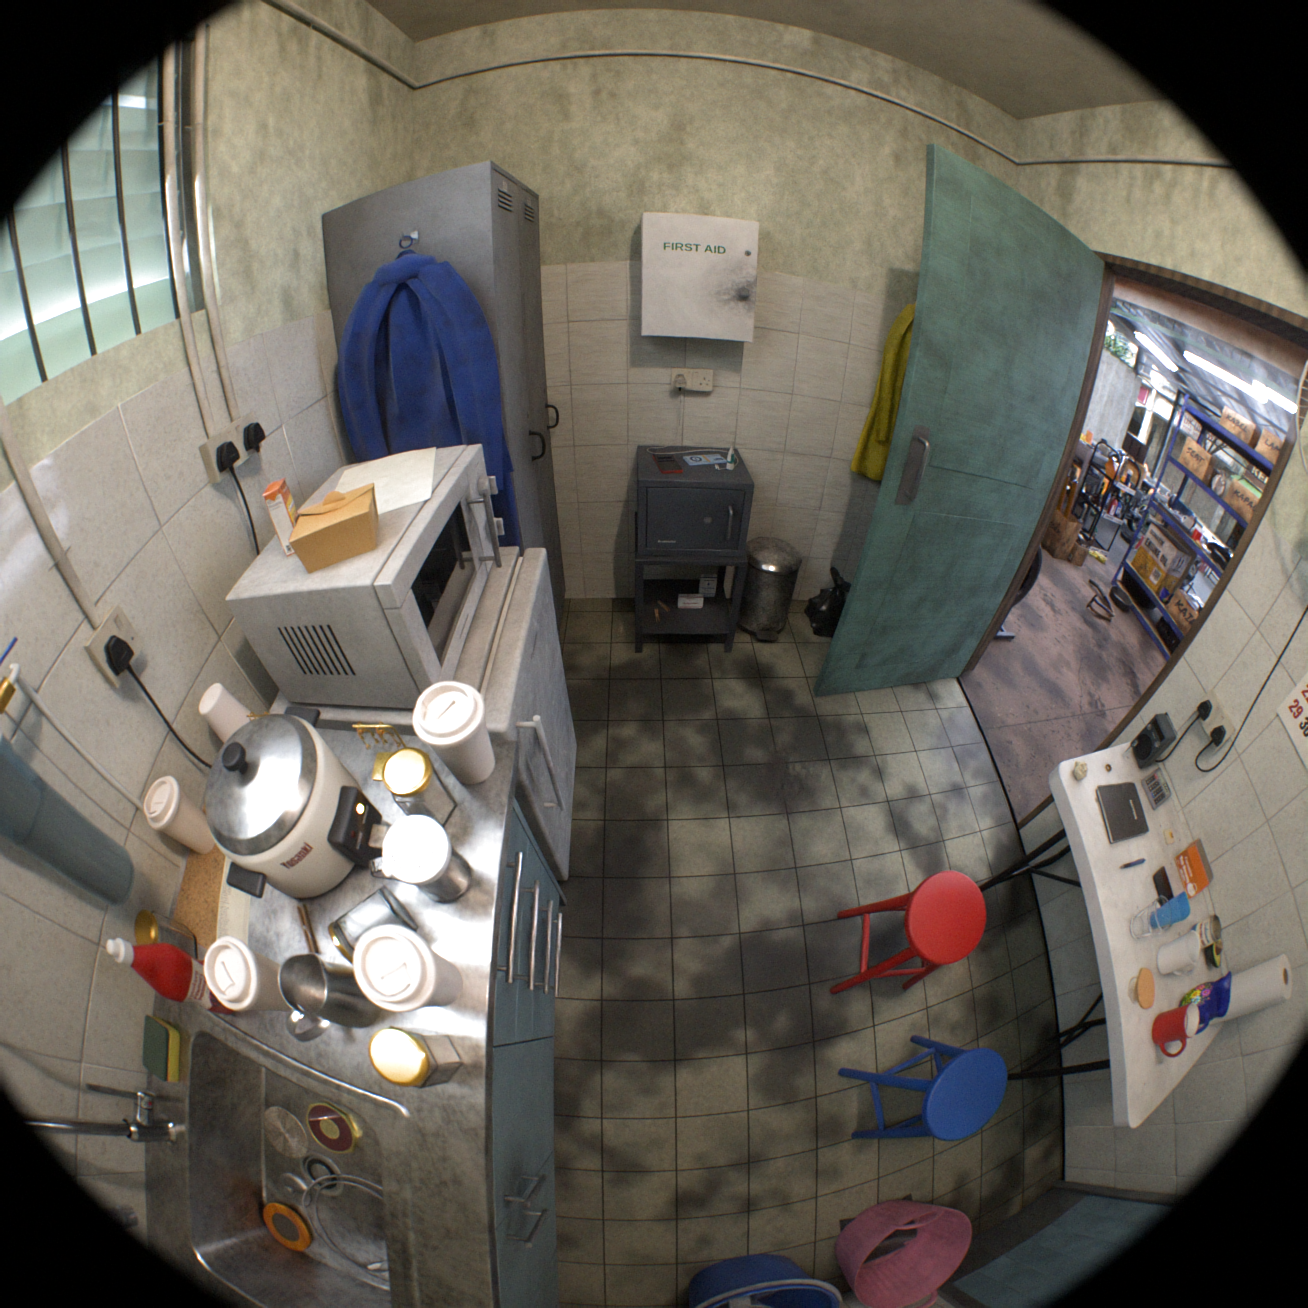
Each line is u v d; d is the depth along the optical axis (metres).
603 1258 0.394
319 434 0.855
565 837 1.285
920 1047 0.841
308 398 0.772
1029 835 1.249
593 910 1.266
